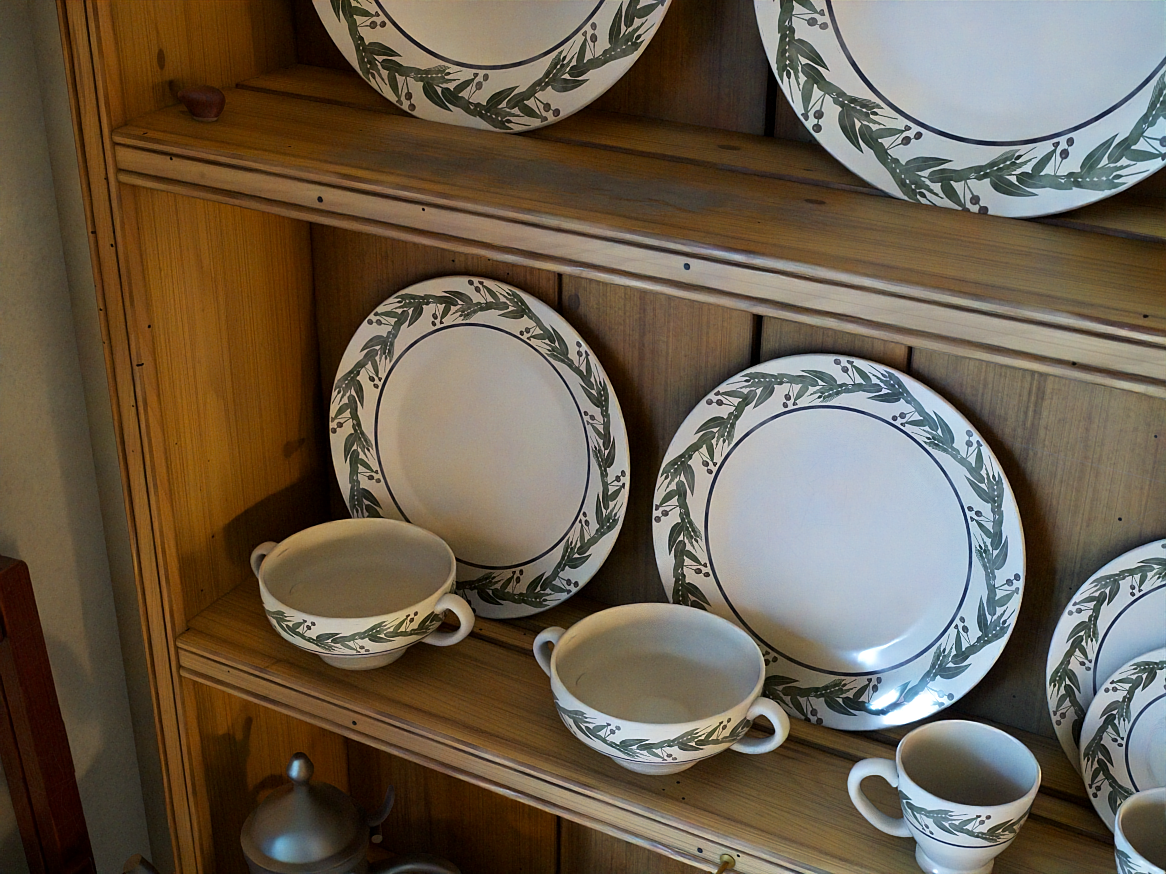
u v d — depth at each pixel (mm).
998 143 760
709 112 880
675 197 772
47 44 1157
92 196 895
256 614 1040
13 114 1162
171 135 860
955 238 726
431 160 822
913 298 682
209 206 962
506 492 1030
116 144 872
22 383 1229
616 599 1051
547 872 1188
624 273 747
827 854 842
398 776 1227
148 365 937
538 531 1024
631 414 986
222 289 990
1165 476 836
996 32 757
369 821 1023
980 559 884
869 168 783
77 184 1199
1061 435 855
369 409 1060
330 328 1079
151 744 1436
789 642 955
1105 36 735
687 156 834
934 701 908
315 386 1100
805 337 906
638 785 891
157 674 1040
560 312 987
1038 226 741
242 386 1029
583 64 843
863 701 933
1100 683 876
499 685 973
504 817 1187
